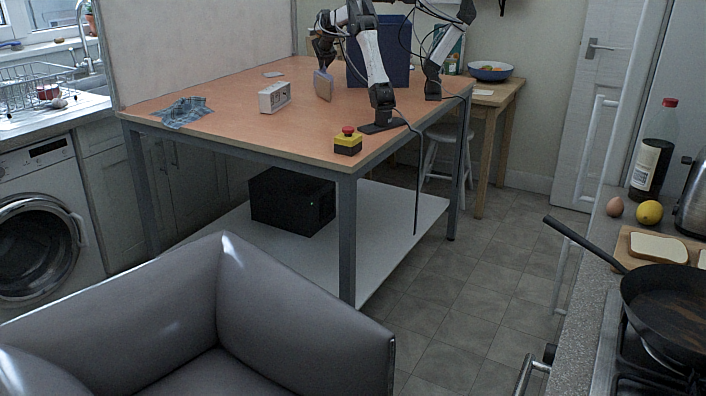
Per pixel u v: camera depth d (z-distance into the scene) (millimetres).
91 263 2262
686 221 1214
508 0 3078
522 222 3088
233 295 1399
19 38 2381
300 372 1273
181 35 2237
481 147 3526
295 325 1274
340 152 1642
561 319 2313
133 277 1365
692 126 1330
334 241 2444
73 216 2072
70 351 1214
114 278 1352
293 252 2358
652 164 1312
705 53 1256
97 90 2482
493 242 2886
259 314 1332
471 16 2054
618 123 1412
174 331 1357
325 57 2192
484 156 2932
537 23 3050
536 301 2425
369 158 1657
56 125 1909
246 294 1375
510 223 3077
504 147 3365
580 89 2925
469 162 3355
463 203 3202
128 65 2044
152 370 1325
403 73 2331
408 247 2402
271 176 2562
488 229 3012
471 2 2031
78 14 2418
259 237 2471
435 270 2642
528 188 3463
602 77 2844
